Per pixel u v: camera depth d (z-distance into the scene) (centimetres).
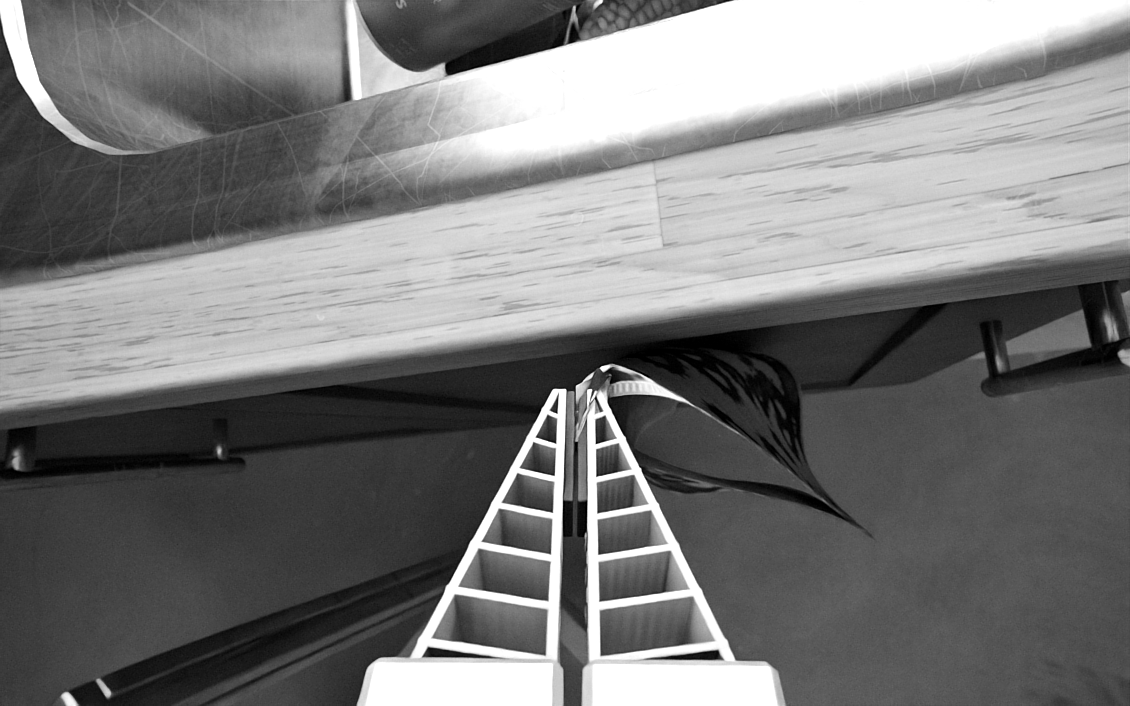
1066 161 16.0
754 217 17.8
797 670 99.3
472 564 12.1
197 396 24.4
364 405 50.9
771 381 38.9
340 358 20.9
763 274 17.6
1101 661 90.2
